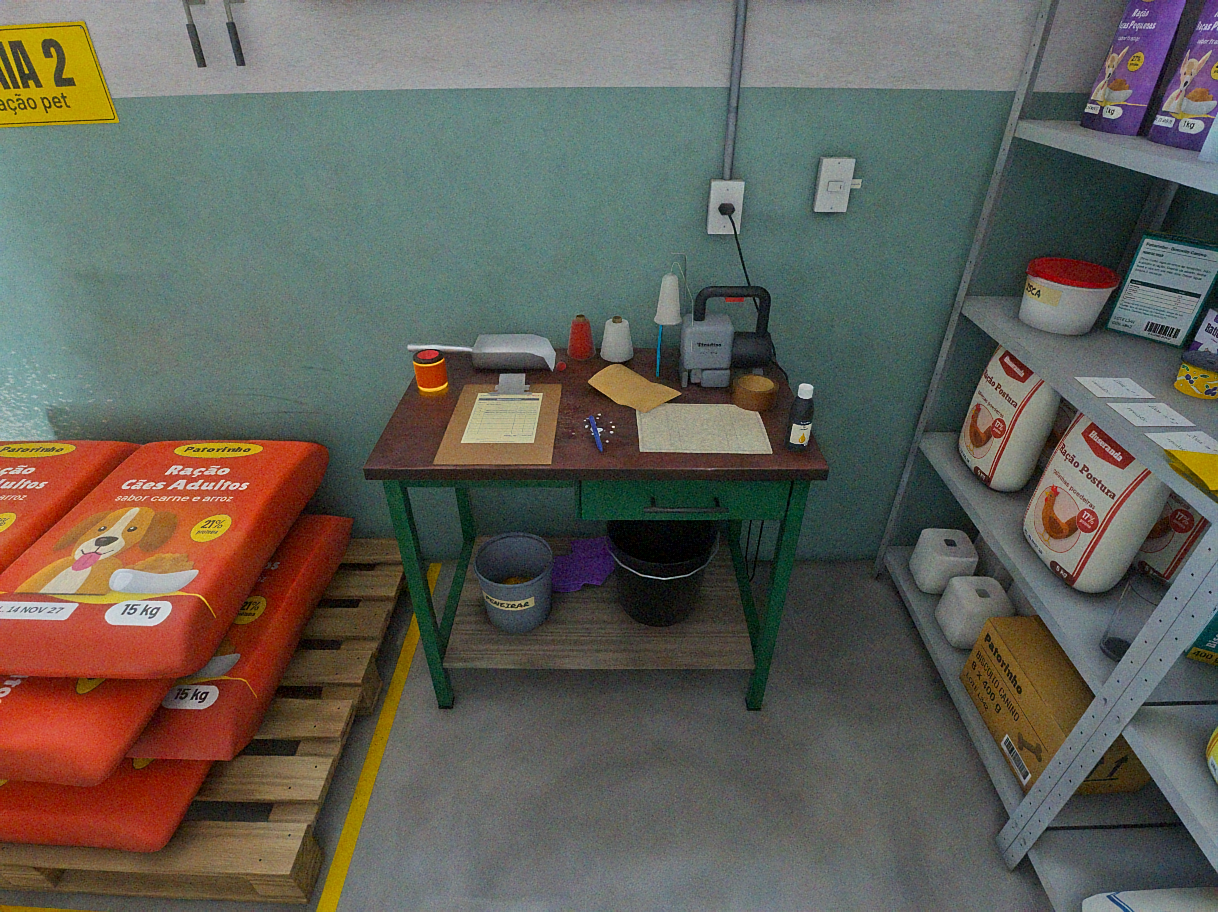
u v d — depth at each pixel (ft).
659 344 4.975
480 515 6.778
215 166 4.864
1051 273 4.462
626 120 4.680
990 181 4.880
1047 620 4.098
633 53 4.442
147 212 5.055
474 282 5.373
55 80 4.517
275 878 4.065
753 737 5.326
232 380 5.903
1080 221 5.034
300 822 4.362
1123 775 4.347
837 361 5.750
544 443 4.249
